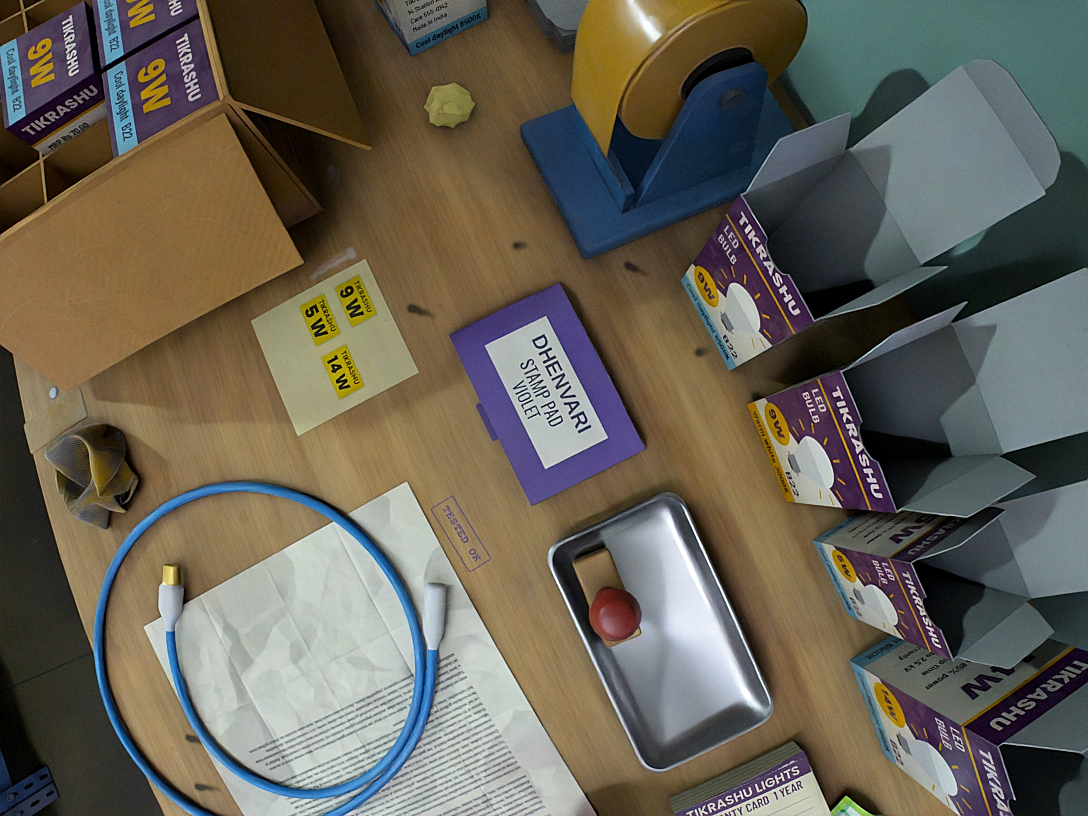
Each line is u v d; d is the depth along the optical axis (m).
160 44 0.243
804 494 0.305
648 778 0.314
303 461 0.339
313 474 0.338
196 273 0.294
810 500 0.300
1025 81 0.210
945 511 0.202
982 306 0.302
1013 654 0.207
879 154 0.230
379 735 0.317
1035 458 0.301
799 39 0.238
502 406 0.329
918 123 0.212
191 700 0.318
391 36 0.378
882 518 0.301
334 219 0.359
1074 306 0.185
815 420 0.264
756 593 0.328
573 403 0.329
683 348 0.347
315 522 0.334
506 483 0.337
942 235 0.221
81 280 0.265
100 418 0.342
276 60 0.276
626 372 0.345
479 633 0.325
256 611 0.326
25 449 1.136
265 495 0.336
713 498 0.336
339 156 0.365
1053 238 0.234
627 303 0.351
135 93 0.239
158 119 0.236
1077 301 0.184
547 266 0.354
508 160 0.364
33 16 0.289
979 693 0.228
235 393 0.344
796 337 0.348
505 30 0.378
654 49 0.214
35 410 0.343
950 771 0.234
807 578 0.329
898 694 0.269
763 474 0.337
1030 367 0.205
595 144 0.323
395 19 0.349
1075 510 0.203
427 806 0.311
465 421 0.342
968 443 0.244
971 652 0.223
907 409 0.284
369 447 0.340
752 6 0.202
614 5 0.219
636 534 0.329
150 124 0.236
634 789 0.313
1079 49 0.181
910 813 0.308
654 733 0.314
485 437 0.340
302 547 0.331
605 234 0.337
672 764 0.299
